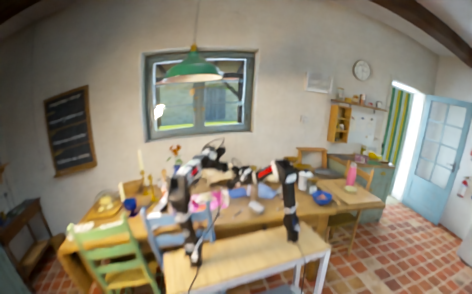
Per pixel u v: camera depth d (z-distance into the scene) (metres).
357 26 1.821
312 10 1.575
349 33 1.855
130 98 1.432
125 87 1.347
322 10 1.600
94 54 0.978
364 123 2.614
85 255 0.818
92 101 1.232
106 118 1.405
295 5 1.491
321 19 1.669
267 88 1.965
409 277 2.054
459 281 2.014
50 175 1.296
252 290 1.765
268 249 1.121
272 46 1.712
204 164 0.882
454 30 1.400
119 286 1.042
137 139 1.681
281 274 1.971
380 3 1.198
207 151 0.926
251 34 1.564
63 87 0.961
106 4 0.715
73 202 1.591
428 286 1.942
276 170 1.030
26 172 1.073
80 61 0.931
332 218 2.026
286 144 2.406
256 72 1.869
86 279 1.046
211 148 0.940
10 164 0.880
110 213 1.142
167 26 1.190
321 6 1.566
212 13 1.287
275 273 1.972
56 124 1.091
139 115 1.569
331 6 1.591
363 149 2.711
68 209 1.586
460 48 1.576
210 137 2.021
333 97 2.283
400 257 2.339
